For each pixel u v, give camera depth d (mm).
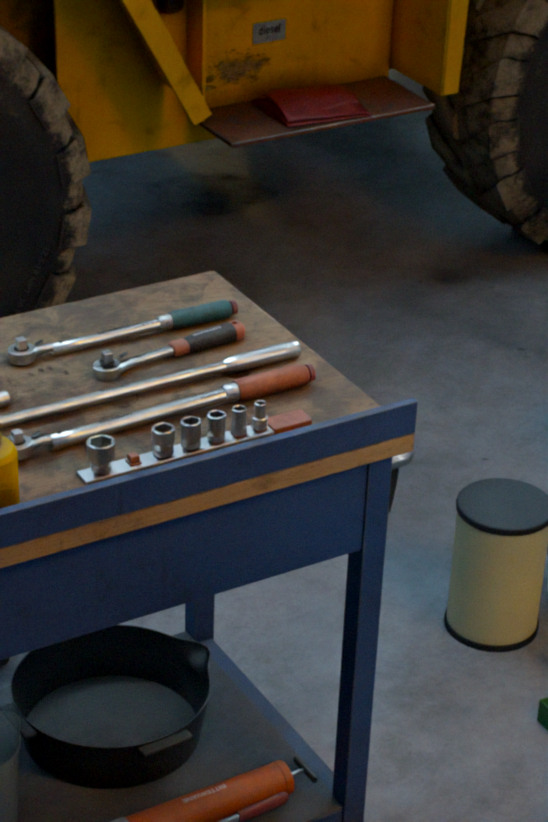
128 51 4286
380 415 2560
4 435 2579
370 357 4593
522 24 4539
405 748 3371
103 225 5196
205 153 5640
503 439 4281
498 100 4636
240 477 2490
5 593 2421
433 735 3403
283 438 2493
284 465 2518
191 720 2995
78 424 2609
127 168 5531
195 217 5254
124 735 3111
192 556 2551
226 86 4463
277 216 5272
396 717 3443
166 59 4085
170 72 4106
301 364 2698
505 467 4180
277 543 2618
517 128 4679
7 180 4053
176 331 2845
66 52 4210
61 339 2816
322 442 2532
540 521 3483
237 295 2951
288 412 2629
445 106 4789
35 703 3170
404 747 3373
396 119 5904
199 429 2529
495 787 3289
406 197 5402
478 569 3529
